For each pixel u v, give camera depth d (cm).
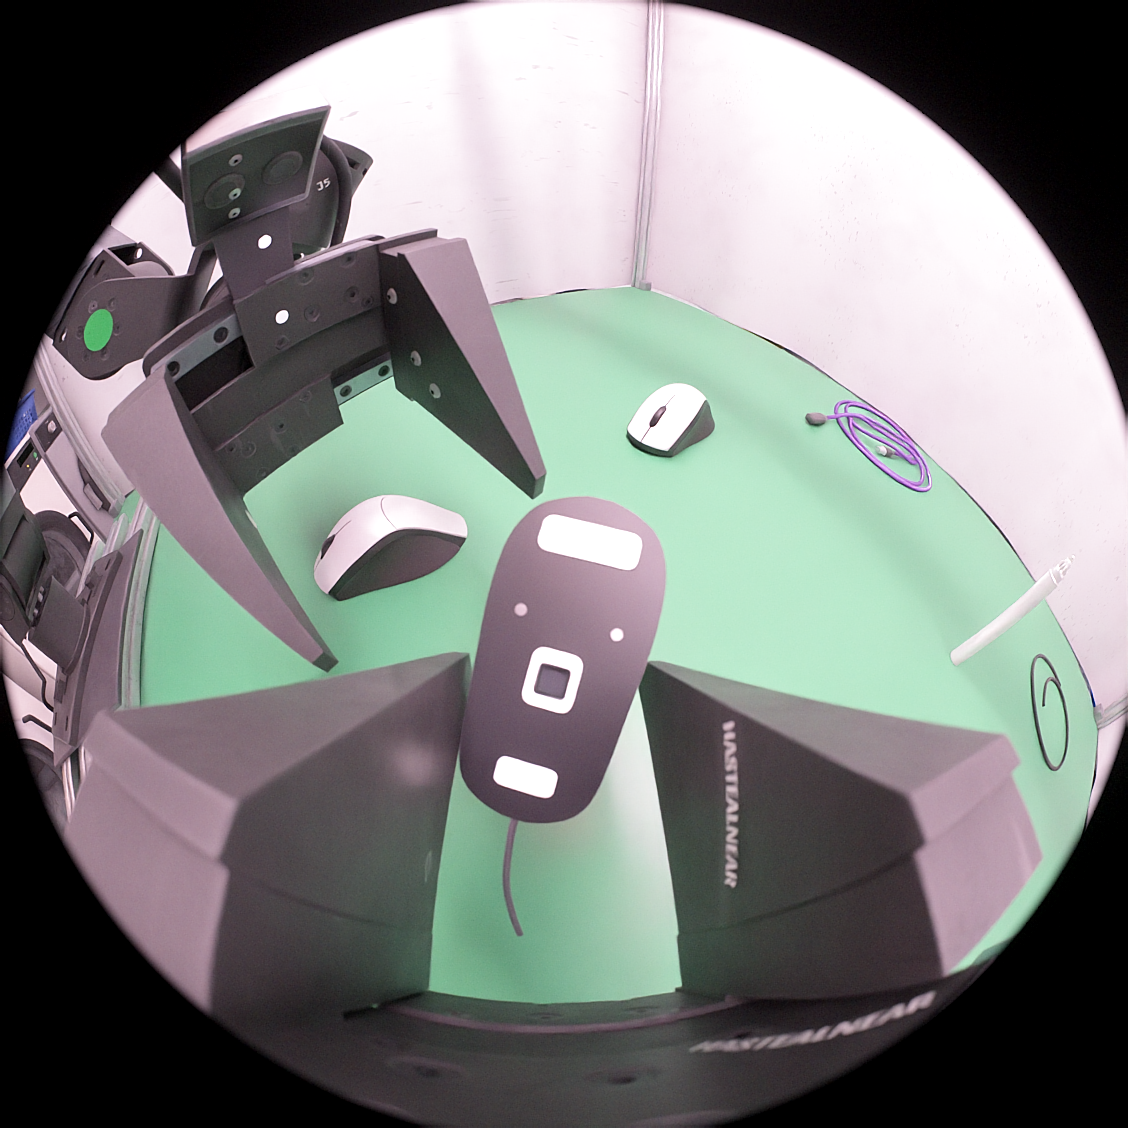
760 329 47.5
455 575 21.1
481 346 10.2
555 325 44.0
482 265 44.8
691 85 19.7
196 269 6.6
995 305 13.5
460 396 11.5
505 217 40.2
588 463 26.7
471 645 18.7
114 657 11.9
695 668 18.2
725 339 44.8
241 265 5.7
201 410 7.4
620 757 15.7
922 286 21.7
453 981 8.8
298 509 24.2
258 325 7.3
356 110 13.7
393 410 31.5
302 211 7.9
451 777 7.8
